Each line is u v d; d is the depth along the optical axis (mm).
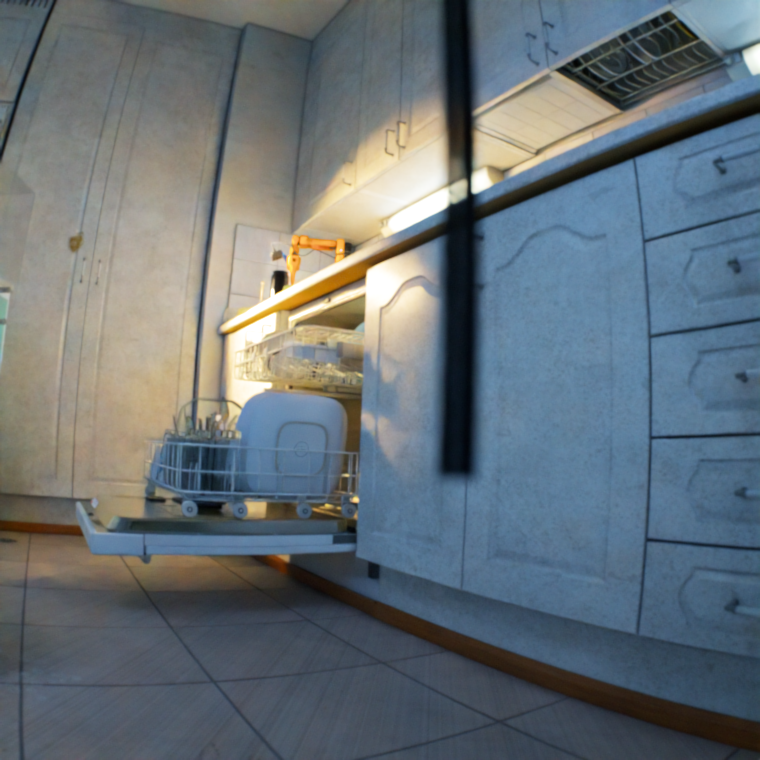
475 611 1151
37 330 2167
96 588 1455
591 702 858
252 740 723
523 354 1015
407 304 1336
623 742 702
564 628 951
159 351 2438
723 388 686
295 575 1852
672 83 1372
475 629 1143
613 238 861
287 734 755
